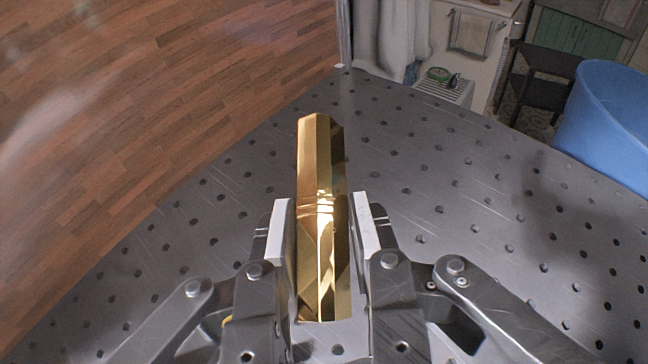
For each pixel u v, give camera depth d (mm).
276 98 496
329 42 527
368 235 94
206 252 345
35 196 244
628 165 503
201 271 329
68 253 303
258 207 382
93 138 280
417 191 373
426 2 1109
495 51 1229
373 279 76
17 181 220
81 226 308
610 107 804
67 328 283
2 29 153
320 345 266
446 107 481
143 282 324
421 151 418
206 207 391
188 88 355
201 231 366
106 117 282
